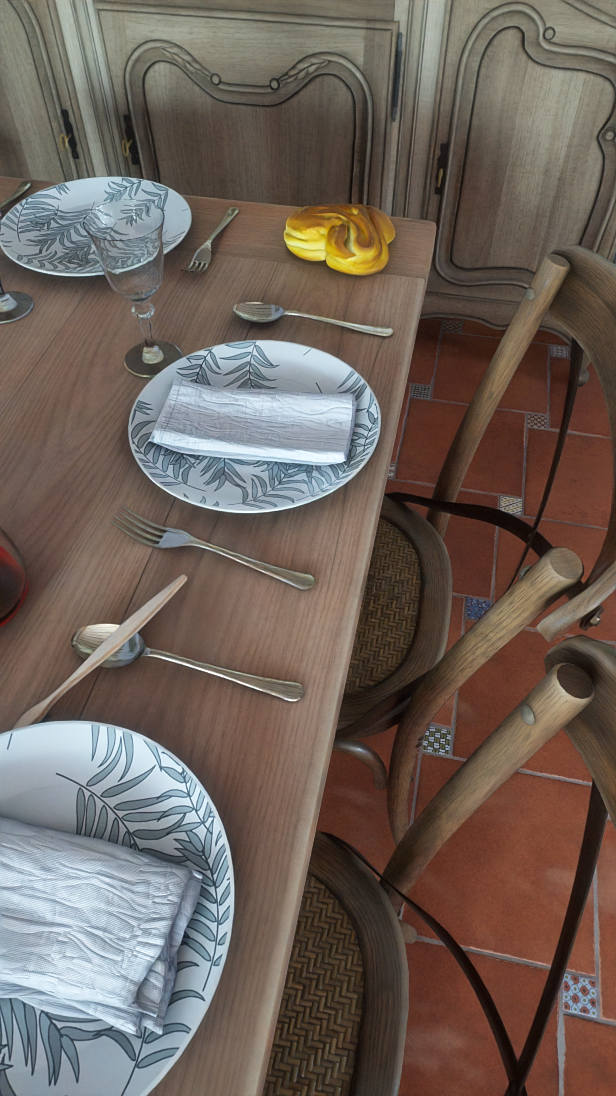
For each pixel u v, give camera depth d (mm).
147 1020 457
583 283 851
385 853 1276
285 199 1788
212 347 867
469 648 710
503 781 601
